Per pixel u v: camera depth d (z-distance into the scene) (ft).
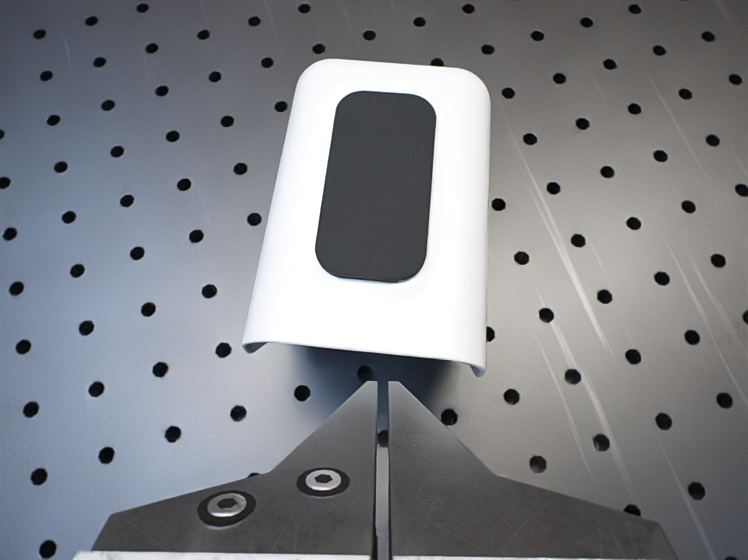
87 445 0.706
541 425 0.705
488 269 0.771
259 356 0.738
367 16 0.913
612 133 0.836
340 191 0.537
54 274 0.780
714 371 0.722
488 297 0.759
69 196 0.818
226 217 0.803
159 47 0.900
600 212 0.795
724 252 0.773
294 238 0.537
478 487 0.292
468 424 0.706
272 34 0.904
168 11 0.923
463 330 0.506
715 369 0.723
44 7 0.930
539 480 0.684
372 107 0.572
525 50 0.886
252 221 0.823
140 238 0.795
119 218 0.805
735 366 0.724
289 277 0.522
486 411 0.711
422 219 0.525
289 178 0.567
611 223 0.790
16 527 0.677
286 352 0.740
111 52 0.899
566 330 0.742
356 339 0.500
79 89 0.877
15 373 0.737
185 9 0.924
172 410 0.718
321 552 0.249
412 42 0.895
